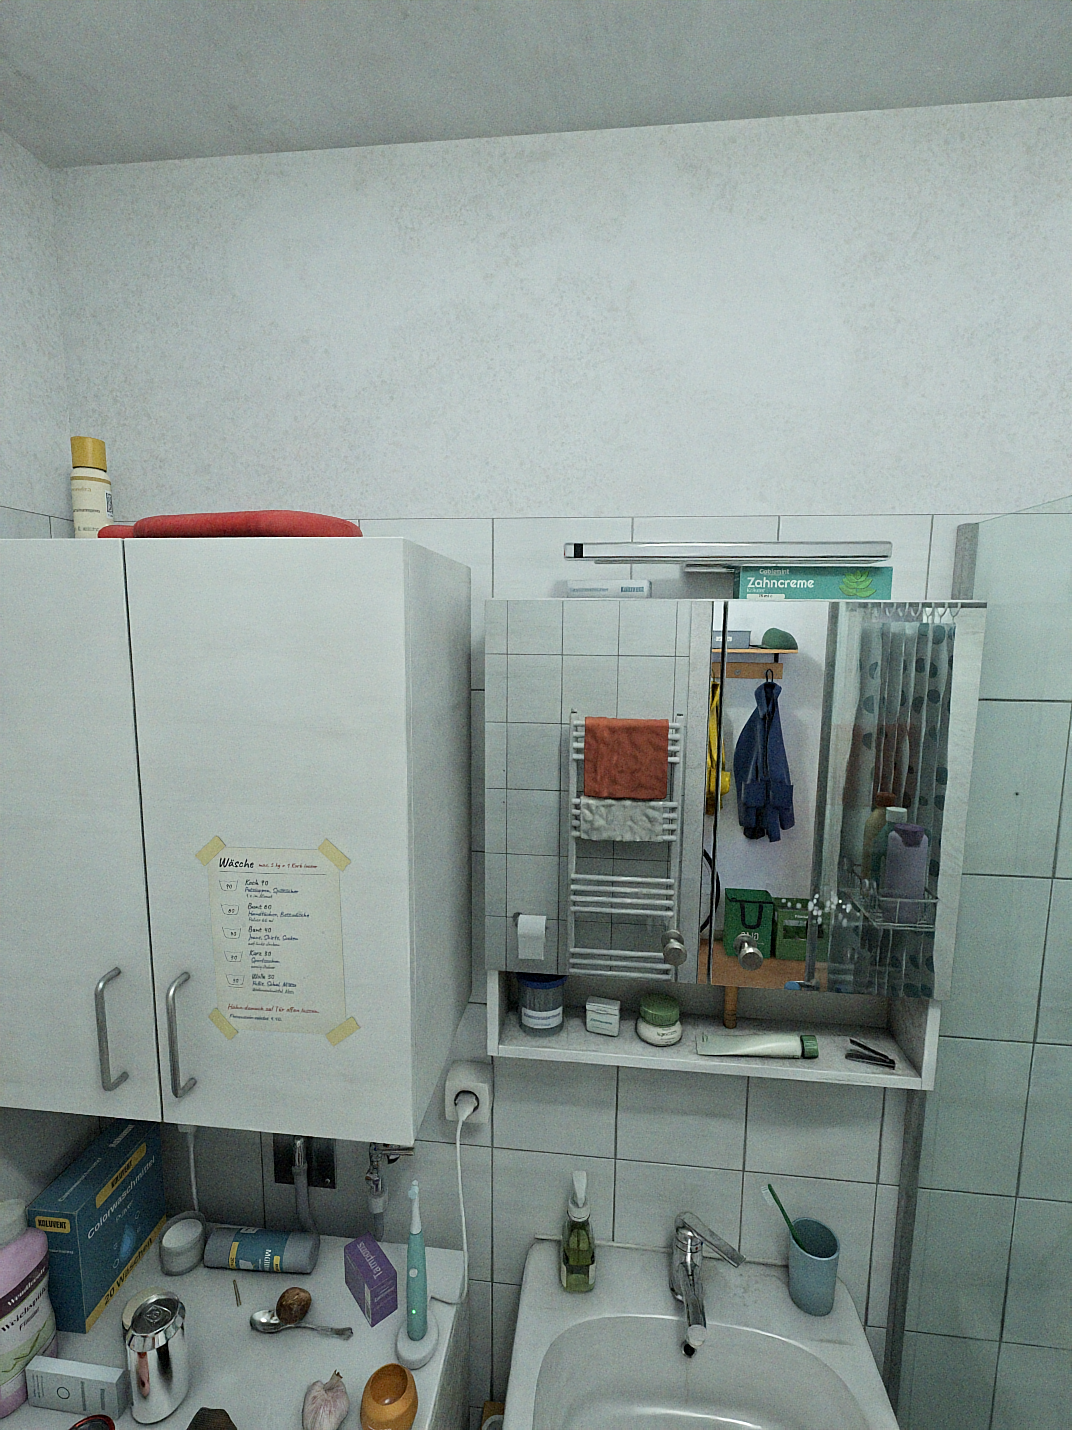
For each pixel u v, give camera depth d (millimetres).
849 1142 1013
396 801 685
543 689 831
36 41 754
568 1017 989
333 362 956
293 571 666
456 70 788
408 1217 1114
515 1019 983
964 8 704
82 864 735
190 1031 746
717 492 921
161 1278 1013
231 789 704
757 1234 1049
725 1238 1056
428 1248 1066
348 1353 911
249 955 725
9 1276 823
